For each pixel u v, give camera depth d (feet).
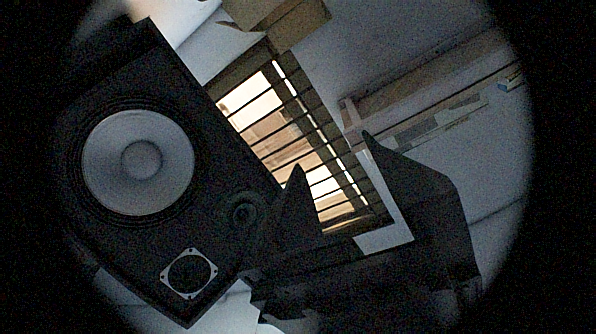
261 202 1.839
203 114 1.600
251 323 4.248
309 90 2.822
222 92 3.027
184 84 1.532
